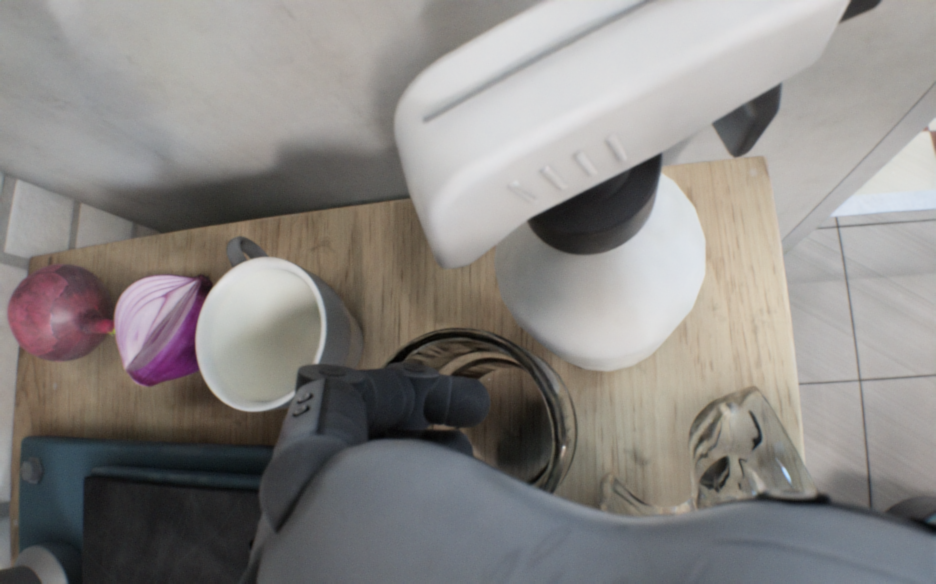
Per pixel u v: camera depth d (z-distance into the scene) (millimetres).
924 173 953
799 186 514
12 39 261
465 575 60
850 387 933
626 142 91
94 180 457
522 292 182
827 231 990
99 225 529
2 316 422
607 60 78
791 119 383
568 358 230
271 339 325
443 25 284
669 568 53
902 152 971
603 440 288
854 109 365
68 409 399
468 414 147
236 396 273
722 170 295
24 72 293
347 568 66
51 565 315
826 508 55
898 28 272
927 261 928
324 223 361
